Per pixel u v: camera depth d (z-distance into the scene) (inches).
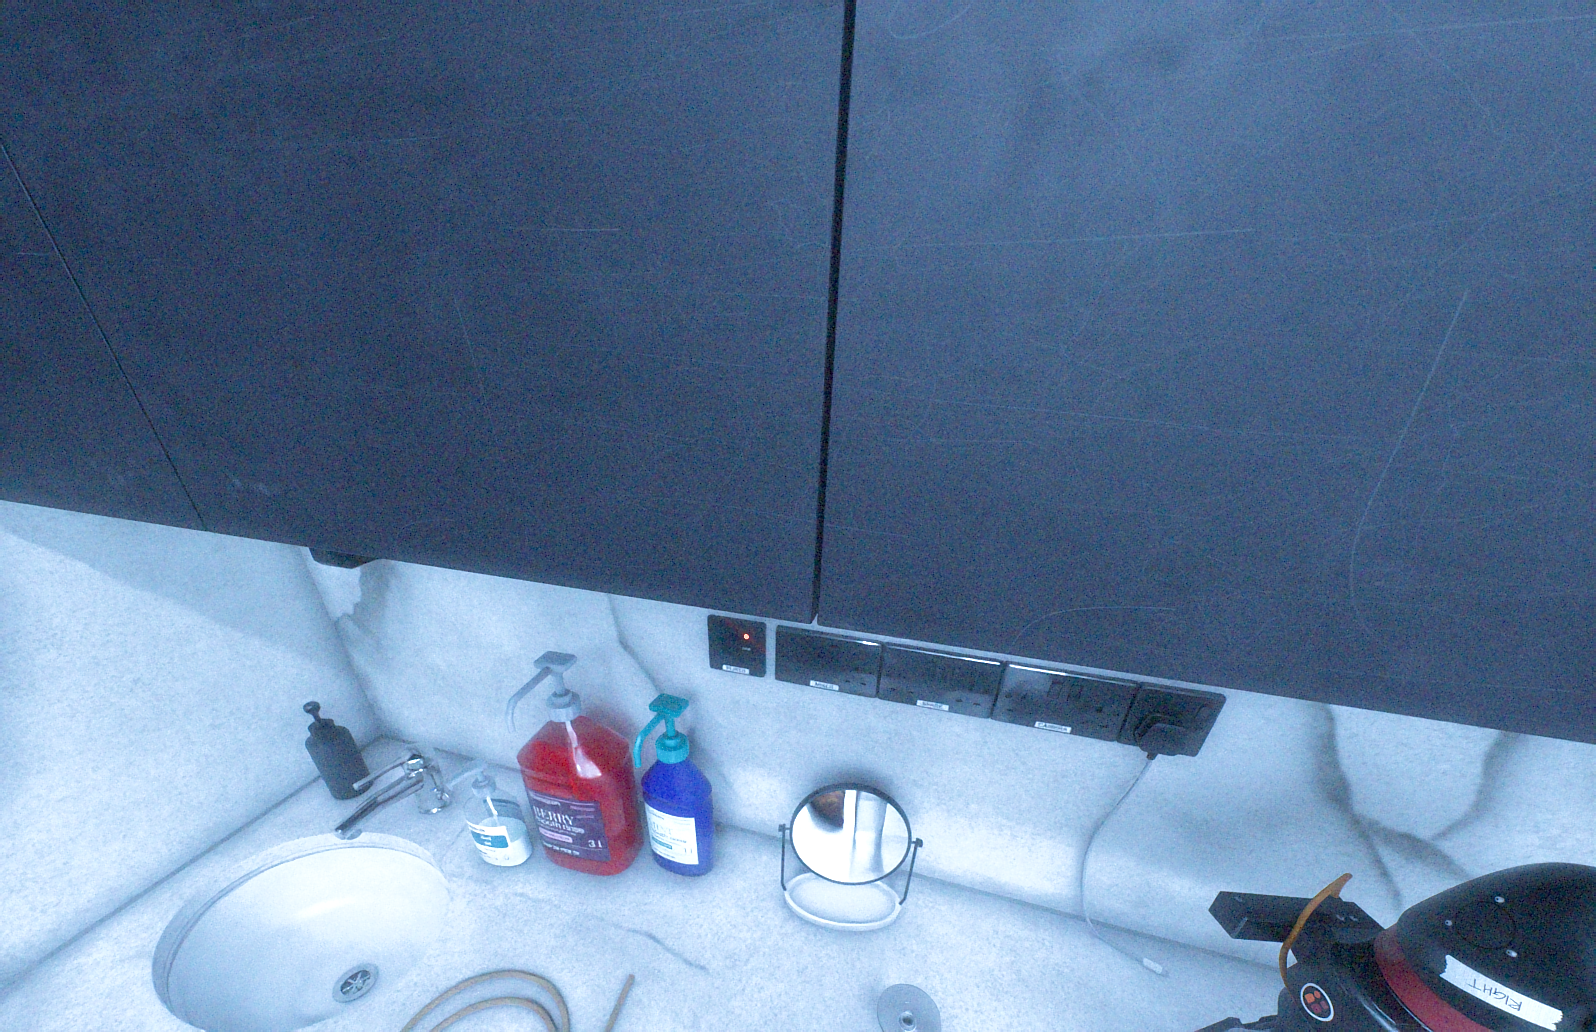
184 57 10.76
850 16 7.95
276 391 14.13
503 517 13.85
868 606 11.96
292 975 35.40
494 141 9.80
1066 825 29.54
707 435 11.21
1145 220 7.76
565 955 30.07
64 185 13.07
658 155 9.15
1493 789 22.30
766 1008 27.82
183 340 14.26
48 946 29.57
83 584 28.59
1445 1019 13.32
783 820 36.22
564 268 10.49
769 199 8.98
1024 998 28.41
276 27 9.99
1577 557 8.08
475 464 13.33
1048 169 7.81
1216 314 8.00
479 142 9.88
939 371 9.42
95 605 29.12
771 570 12.26
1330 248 7.35
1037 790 29.02
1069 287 8.36
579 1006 27.78
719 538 12.27
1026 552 10.41
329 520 15.86
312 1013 33.76
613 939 30.91
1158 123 7.28
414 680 41.24
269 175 11.39
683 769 30.95
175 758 33.40
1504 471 7.88
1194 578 9.75
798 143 8.52
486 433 12.81
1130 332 8.40
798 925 31.79
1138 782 25.96
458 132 9.91
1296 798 24.97
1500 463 7.85
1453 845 23.85
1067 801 28.78
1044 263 8.31
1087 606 10.55
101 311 14.65
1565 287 6.90
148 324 14.36
